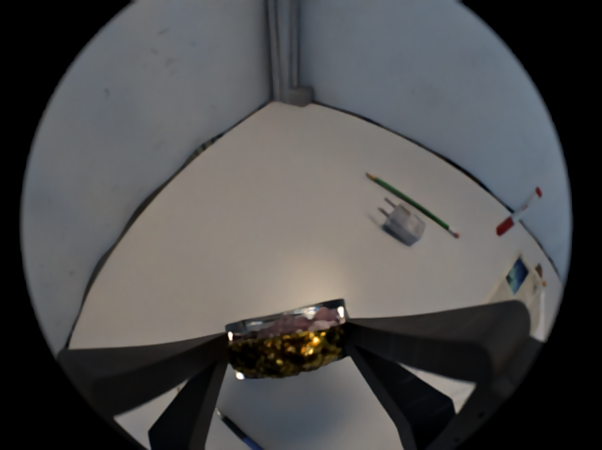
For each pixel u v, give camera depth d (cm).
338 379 16.1
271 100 55.3
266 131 34.8
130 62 12.2
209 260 22.7
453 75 19.3
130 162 21.7
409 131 34.1
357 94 34.9
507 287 18.8
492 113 19.0
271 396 15.2
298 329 6.1
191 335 18.1
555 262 17.3
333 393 15.3
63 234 13.6
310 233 24.5
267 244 23.8
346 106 38.5
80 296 17.4
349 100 37.0
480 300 18.8
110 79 11.3
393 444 10.2
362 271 22.1
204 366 5.3
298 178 28.8
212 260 22.7
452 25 11.1
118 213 23.0
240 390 15.3
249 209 26.2
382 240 24.0
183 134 28.5
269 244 23.8
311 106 39.9
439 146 32.1
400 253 23.1
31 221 6.7
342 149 32.2
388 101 31.8
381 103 33.2
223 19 18.0
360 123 36.8
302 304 20.4
